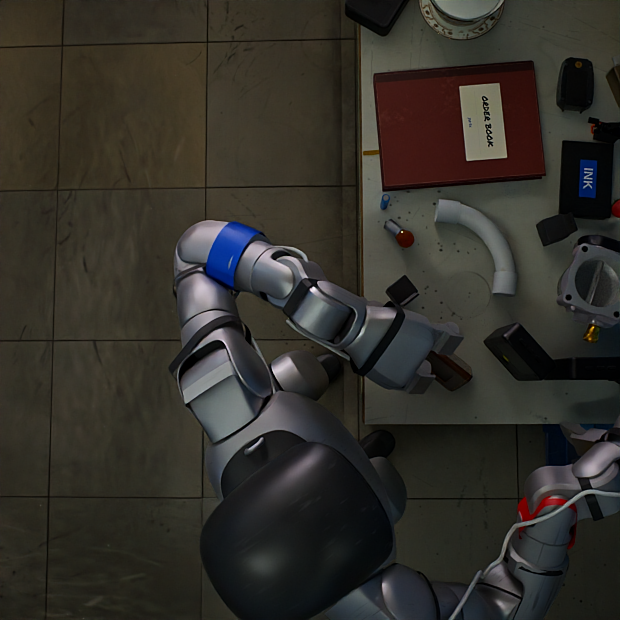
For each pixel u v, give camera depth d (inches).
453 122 36.49
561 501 28.16
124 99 74.41
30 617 70.08
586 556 68.39
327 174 72.77
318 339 28.47
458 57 37.63
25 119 74.67
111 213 73.38
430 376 31.19
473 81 36.64
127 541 70.36
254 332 71.66
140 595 69.84
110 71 74.75
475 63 37.56
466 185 37.00
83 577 70.22
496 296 36.42
